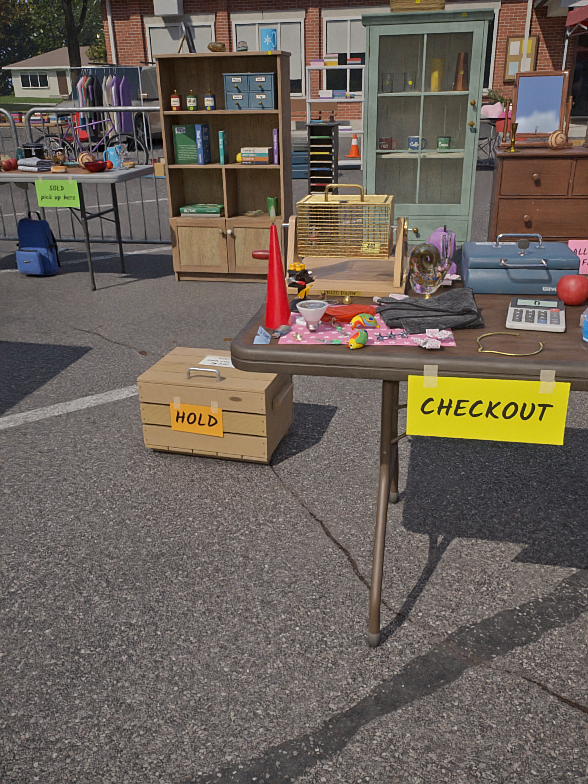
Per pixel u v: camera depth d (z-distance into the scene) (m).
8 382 3.173
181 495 2.253
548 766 1.339
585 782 1.309
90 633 1.687
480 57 3.874
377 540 1.618
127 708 1.481
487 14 3.775
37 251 4.891
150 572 1.895
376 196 1.704
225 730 1.425
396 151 4.151
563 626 1.679
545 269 1.648
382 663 1.580
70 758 1.375
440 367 1.269
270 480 2.329
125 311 4.174
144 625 1.708
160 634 1.678
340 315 1.469
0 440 2.640
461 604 1.755
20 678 1.564
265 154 4.426
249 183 4.724
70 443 2.606
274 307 1.426
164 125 4.436
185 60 4.501
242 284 4.710
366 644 1.635
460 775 1.324
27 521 2.135
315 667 1.573
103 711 1.475
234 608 1.756
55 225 6.959
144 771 1.344
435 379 1.277
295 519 2.114
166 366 2.493
